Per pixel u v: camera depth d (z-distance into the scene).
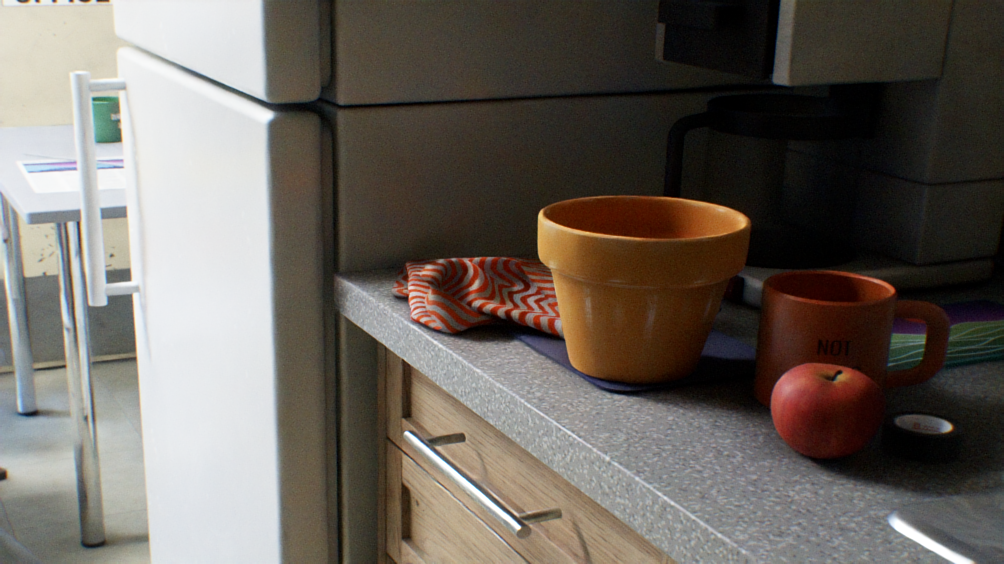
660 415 0.922
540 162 1.329
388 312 1.146
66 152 2.665
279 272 1.256
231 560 1.532
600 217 1.033
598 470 0.861
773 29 1.088
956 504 0.786
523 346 1.058
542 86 1.303
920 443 0.848
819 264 1.192
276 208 1.234
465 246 1.325
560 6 1.283
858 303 0.888
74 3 3.106
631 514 0.832
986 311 1.159
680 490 0.805
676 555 0.793
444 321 1.074
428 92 1.256
